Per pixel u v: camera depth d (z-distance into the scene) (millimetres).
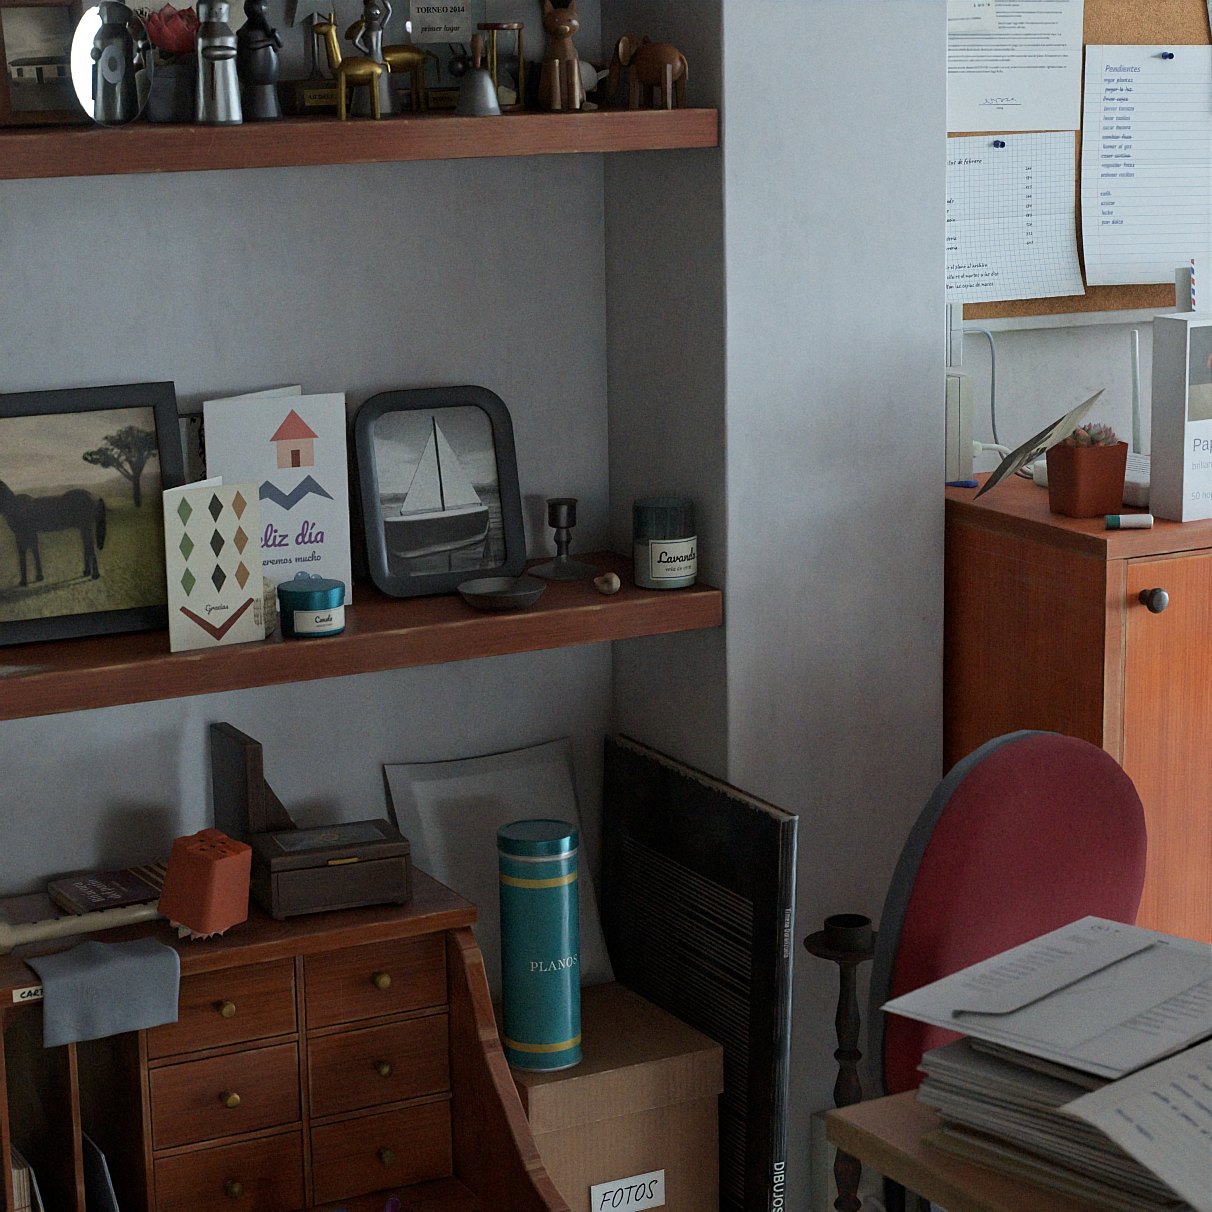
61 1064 2810
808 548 3085
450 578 3042
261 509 2953
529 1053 2972
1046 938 2317
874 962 2407
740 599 3057
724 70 2935
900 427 3112
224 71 2737
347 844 2928
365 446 3013
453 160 3106
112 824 3060
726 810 3054
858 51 3004
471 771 3200
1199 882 3075
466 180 3118
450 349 3145
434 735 3220
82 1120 3033
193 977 2830
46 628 2845
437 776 3185
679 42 3007
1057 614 3020
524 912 2941
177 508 2779
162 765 3075
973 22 3255
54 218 2914
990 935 2472
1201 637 3016
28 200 2898
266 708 3119
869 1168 3228
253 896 2966
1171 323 2994
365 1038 2931
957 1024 2128
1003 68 3294
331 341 3078
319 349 3073
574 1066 2990
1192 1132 1961
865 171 3034
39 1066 2887
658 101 3061
